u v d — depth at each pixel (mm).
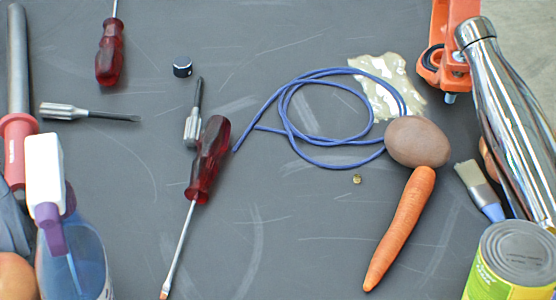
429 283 785
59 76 972
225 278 780
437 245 818
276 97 962
